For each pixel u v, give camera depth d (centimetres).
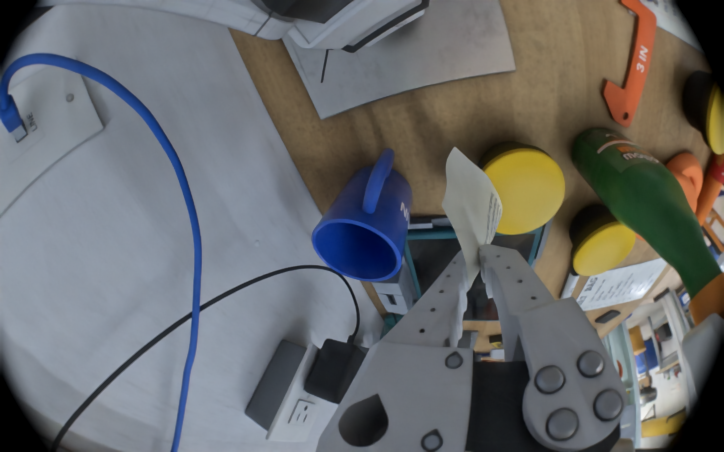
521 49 10.5
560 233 19.2
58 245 5.0
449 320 6.1
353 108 19.1
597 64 7.6
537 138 14.5
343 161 23.6
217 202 17.0
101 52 5.6
